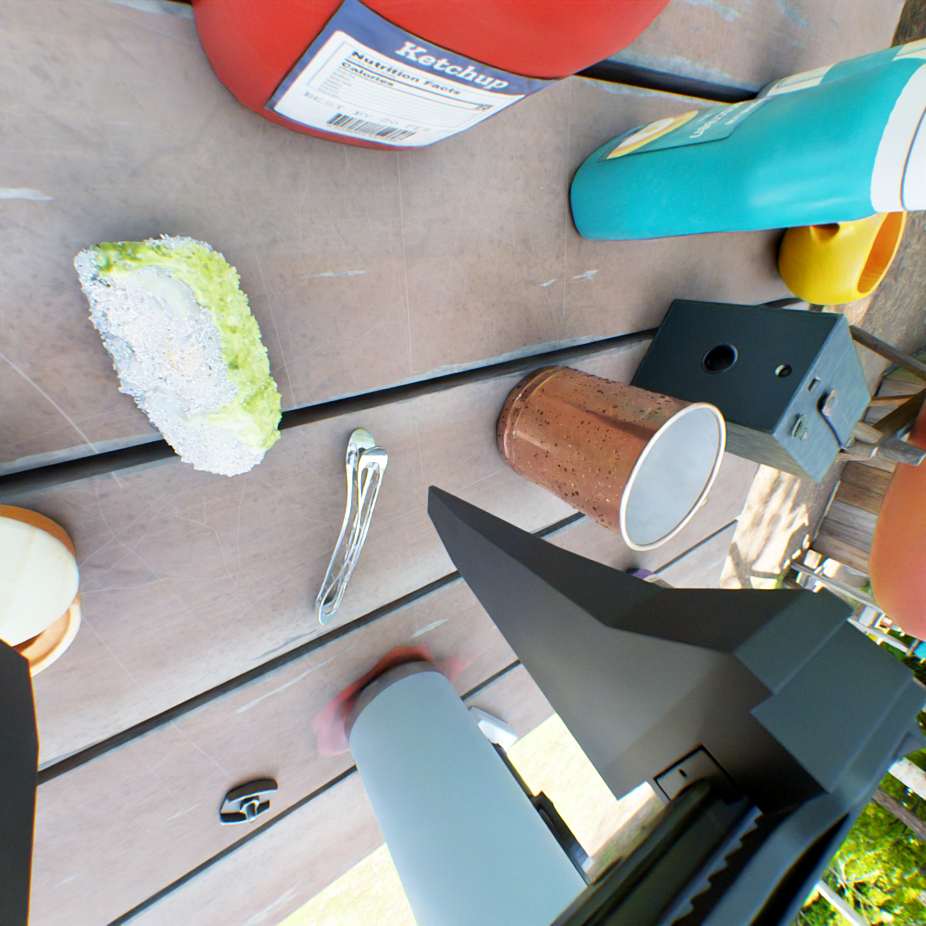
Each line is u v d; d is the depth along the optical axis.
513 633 0.102
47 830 0.215
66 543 0.161
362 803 0.359
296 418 0.213
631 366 0.330
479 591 0.107
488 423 0.272
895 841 9.609
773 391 0.262
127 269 0.116
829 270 0.340
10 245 0.134
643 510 0.261
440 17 0.084
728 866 0.055
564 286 0.263
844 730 0.057
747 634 0.060
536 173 0.223
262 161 0.160
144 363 0.132
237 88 0.139
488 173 0.209
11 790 0.066
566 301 0.269
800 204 0.165
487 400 0.264
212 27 0.121
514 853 0.207
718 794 0.067
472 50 0.095
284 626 0.247
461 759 0.246
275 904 0.347
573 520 0.372
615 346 0.315
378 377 0.219
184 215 0.154
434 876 0.207
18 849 0.065
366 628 0.283
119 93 0.134
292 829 0.322
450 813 0.223
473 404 0.260
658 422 0.198
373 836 0.389
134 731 0.225
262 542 0.219
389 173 0.185
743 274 0.366
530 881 0.198
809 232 0.338
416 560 0.284
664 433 0.262
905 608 2.127
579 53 0.095
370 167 0.180
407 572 0.284
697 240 0.315
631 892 0.057
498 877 0.199
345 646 0.279
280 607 0.240
